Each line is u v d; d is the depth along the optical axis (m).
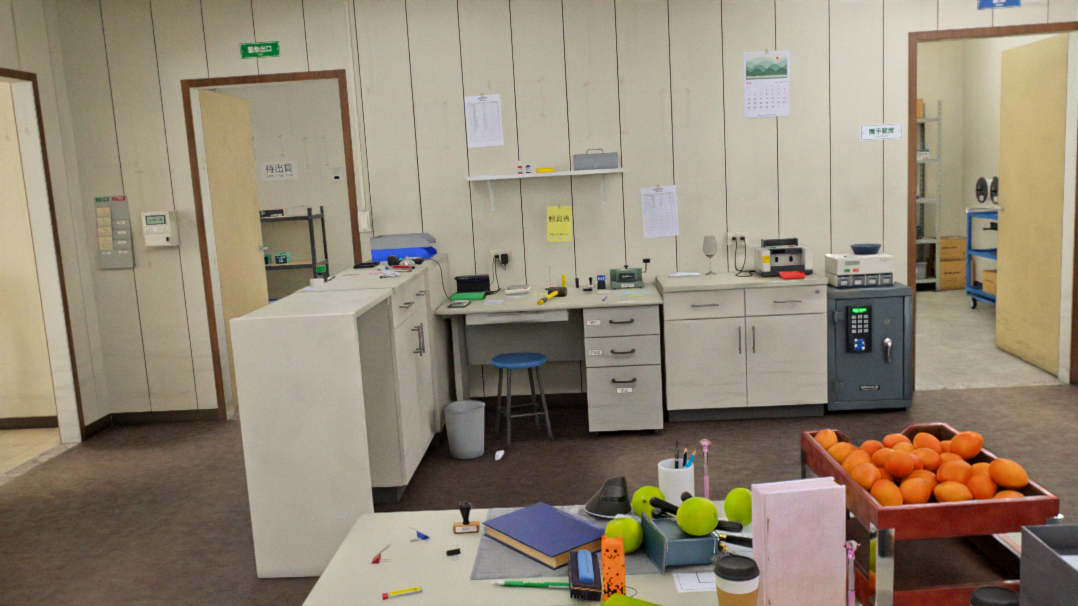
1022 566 1.071
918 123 9.141
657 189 5.229
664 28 5.090
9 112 5.352
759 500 1.304
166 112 5.305
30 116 4.996
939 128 8.686
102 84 5.299
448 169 5.273
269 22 5.195
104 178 5.384
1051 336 5.502
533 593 1.468
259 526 3.266
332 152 9.486
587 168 5.012
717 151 5.179
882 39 5.040
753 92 5.119
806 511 1.305
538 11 5.110
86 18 5.244
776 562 1.312
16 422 5.645
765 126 5.145
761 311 4.815
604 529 1.641
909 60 5.043
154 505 4.131
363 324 3.860
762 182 5.194
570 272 5.330
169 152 5.341
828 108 5.112
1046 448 4.200
